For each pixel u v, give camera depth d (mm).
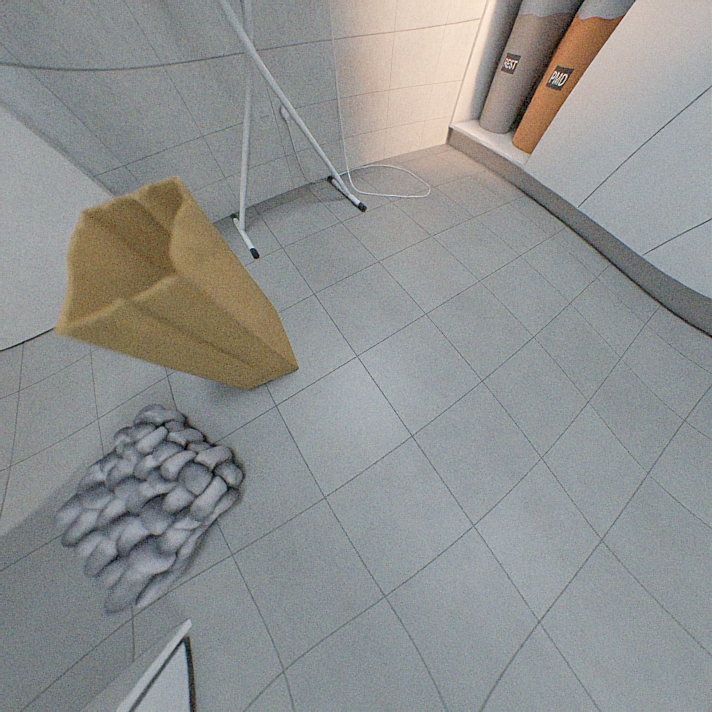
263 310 463
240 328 310
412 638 366
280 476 496
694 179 515
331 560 428
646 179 565
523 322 653
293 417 548
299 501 475
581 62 627
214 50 459
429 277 717
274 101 603
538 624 369
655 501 449
